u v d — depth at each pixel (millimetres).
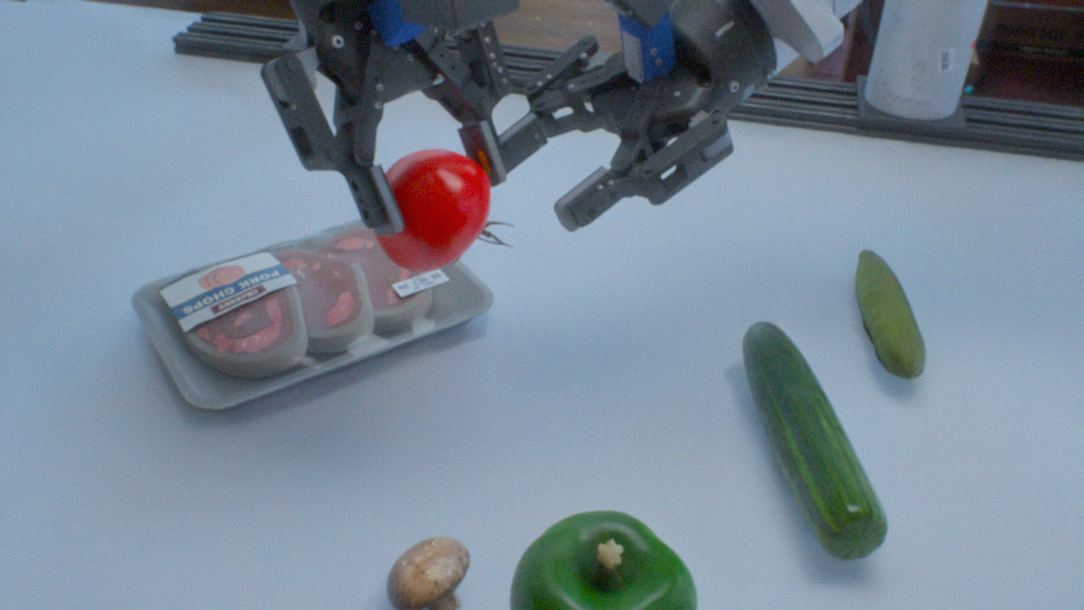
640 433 691
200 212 905
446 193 555
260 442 675
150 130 1028
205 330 727
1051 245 897
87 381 719
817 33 565
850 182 979
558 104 630
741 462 672
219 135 1023
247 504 631
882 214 932
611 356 757
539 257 861
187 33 1180
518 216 913
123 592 576
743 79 609
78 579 583
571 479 655
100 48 1190
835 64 2858
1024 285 846
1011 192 971
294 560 597
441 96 585
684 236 893
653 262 859
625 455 674
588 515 503
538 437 686
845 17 3149
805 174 989
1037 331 795
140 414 694
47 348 748
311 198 929
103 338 759
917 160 1018
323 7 527
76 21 1254
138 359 740
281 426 688
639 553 486
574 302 810
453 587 551
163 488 640
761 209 934
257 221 895
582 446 680
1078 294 837
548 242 880
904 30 994
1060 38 2878
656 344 770
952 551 616
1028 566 608
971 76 2797
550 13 3561
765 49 606
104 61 1160
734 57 599
